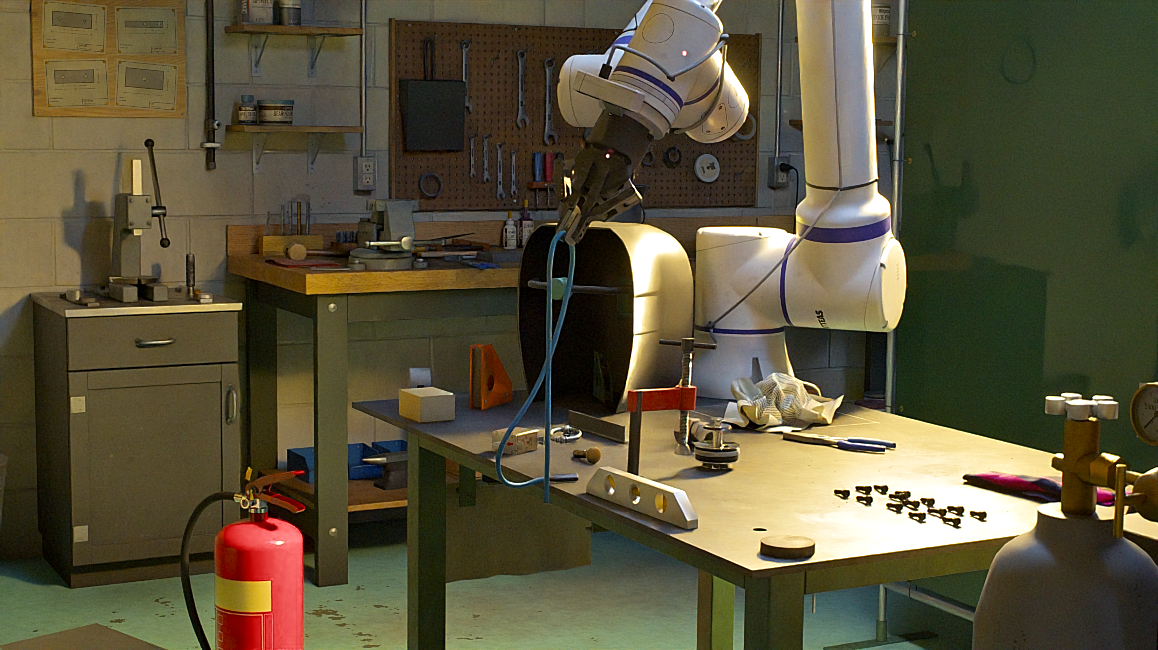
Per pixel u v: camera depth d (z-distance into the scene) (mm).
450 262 5220
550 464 2397
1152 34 3596
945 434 2668
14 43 5071
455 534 2969
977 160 4086
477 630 4556
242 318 5481
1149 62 3606
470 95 5737
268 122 5345
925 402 4292
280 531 3518
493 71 5767
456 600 4836
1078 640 1510
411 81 5548
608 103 2154
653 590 4965
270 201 5484
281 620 3511
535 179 5848
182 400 4931
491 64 5757
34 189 5142
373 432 5736
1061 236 3853
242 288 5471
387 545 5446
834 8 2742
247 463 5503
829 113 2810
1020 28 3940
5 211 5109
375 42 5591
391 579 5047
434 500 2857
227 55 5370
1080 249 3803
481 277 5029
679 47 2202
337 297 4881
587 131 5911
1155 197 3607
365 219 5033
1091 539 1547
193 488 4973
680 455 2474
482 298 5093
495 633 4532
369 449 5500
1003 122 4002
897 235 4364
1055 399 1566
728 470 2372
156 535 4937
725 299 2977
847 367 6623
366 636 4491
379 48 5600
